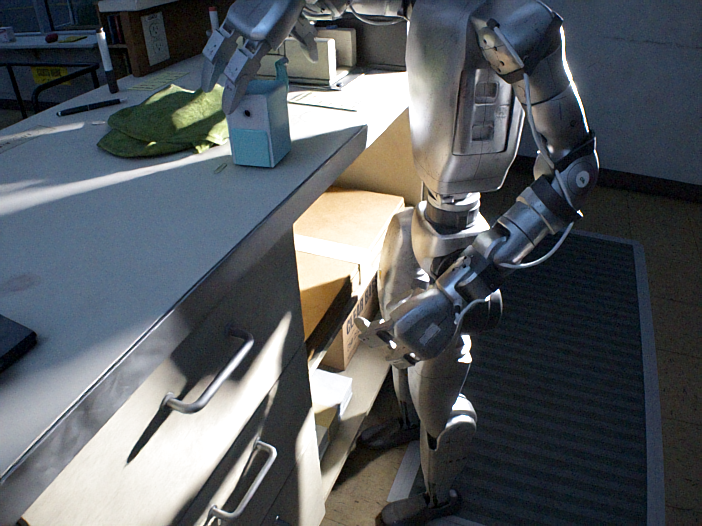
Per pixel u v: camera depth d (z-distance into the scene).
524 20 0.532
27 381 0.370
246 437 0.648
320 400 1.257
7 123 3.847
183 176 0.666
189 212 0.584
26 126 0.884
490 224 2.296
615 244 2.130
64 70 3.291
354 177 1.452
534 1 0.538
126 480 0.435
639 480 1.216
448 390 0.879
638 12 2.095
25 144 0.804
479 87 0.650
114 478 0.419
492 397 1.480
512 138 0.690
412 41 0.702
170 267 0.494
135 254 0.514
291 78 1.001
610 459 1.277
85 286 0.471
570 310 1.787
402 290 1.029
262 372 0.656
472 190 0.760
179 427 0.501
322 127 0.798
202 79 0.642
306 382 0.811
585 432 1.355
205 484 0.575
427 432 1.054
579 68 2.335
